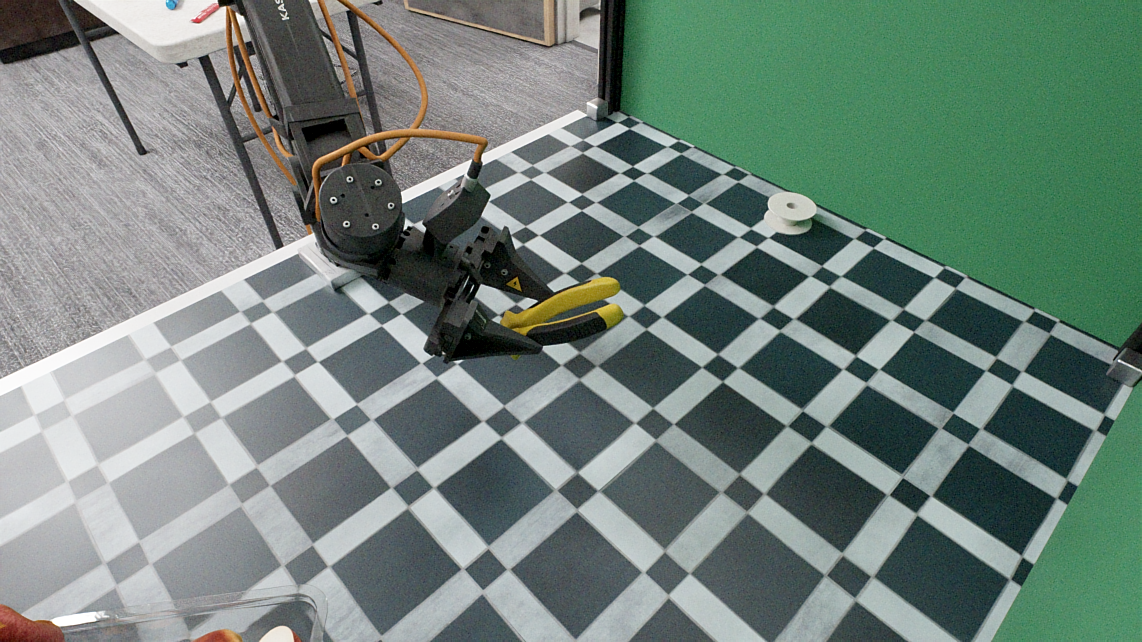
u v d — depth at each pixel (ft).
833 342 2.611
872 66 2.744
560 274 2.902
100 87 9.261
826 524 2.061
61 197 7.362
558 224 3.159
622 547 2.009
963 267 2.887
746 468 2.204
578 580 1.937
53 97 9.050
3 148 8.104
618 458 2.233
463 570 1.959
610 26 3.552
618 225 3.153
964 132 2.610
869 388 2.446
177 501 2.121
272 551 2.001
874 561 1.976
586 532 2.043
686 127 3.644
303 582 1.934
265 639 1.552
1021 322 2.688
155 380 2.477
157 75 9.527
